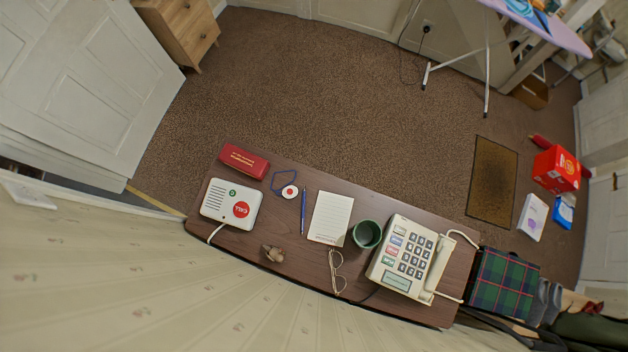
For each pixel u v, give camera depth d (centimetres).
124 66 114.0
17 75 55.6
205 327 24.8
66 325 12.1
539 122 167.0
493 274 78.7
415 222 72.4
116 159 135.1
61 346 10.1
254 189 71.3
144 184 154.9
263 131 162.6
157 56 134.9
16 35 48.1
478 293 77.3
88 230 32.1
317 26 183.5
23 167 135.2
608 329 40.5
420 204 152.3
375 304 67.4
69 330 11.9
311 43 179.2
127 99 126.6
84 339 12.3
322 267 69.7
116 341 14.5
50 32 62.1
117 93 117.2
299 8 175.7
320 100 167.6
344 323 48.3
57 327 11.3
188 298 30.2
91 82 96.7
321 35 181.1
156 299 25.2
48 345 9.3
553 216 147.8
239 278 52.2
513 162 158.2
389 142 161.0
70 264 20.1
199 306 29.5
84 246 26.3
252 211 69.0
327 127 163.1
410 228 67.6
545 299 90.7
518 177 156.4
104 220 41.8
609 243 119.1
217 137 161.9
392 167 157.4
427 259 64.3
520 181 155.7
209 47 162.5
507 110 168.4
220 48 179.3
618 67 126.4
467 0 117.1
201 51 156.4
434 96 169.3
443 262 62.7
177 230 71.7
